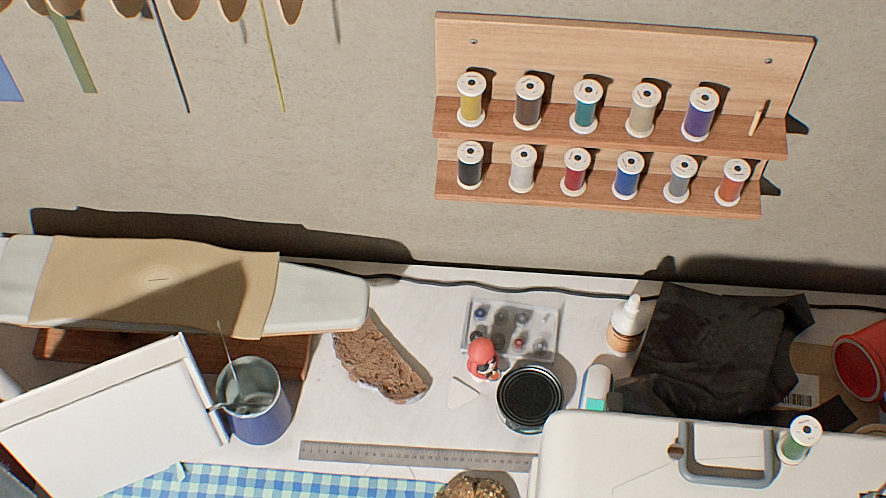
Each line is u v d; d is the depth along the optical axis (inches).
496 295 57.87
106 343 55.62
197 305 52.18
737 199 49.02
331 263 58.86
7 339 56.49
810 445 38.81
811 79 44.11
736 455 40.90
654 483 40.36
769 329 54.64
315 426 54.12
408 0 42.05
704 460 40.81
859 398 53.94
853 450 40.96
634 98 43.40
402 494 52.30
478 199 49.41
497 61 44.08
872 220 52.72
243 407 51.50
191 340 55.73
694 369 55.08
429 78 46.07
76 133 51.44
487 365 53.89
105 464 49.75
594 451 41.01
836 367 54.85
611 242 56.41
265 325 51.78
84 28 44.73
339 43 44.54
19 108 49.97
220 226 58.01
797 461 40.52
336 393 55.03
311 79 46.70
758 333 54.62
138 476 52.18
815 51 42.63
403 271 58.61
